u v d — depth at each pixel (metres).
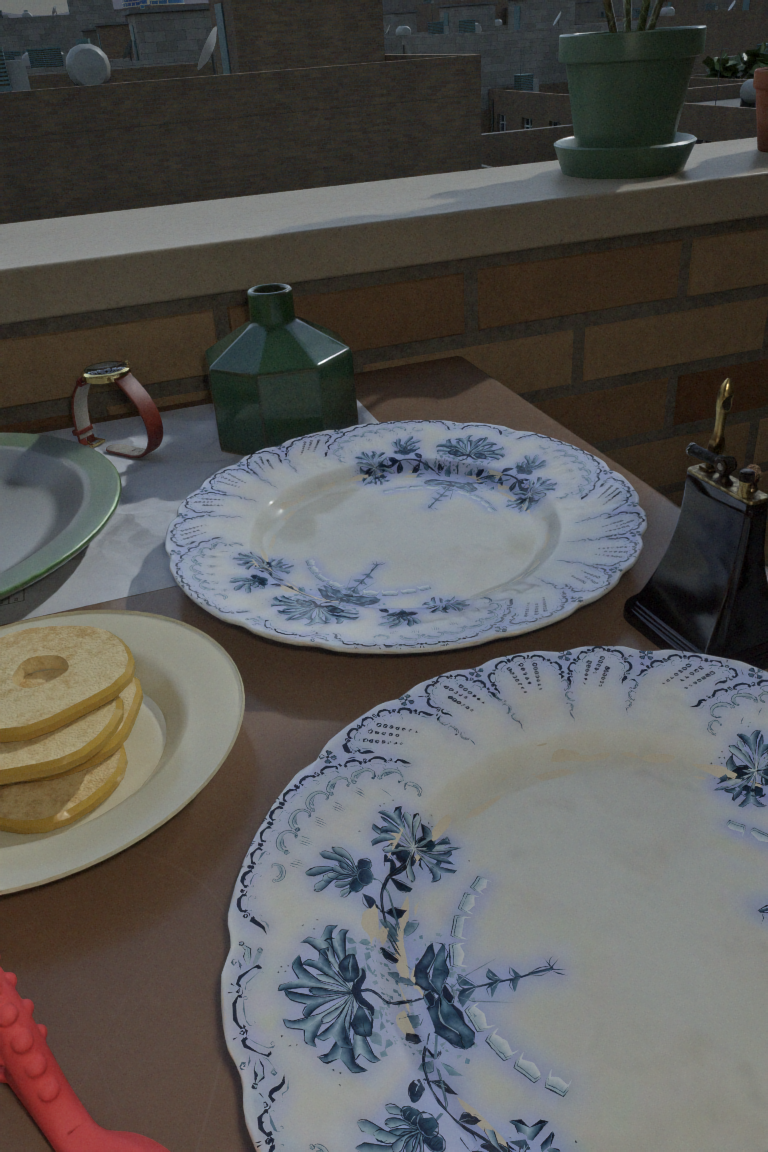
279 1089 0.232
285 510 0.546
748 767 0.333
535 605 0.422
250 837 0.336
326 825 0.310
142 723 0.389
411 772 0.333
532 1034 0.256
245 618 0.423
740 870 0.300
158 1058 0.265
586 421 0.917
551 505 0.520
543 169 0.931
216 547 0.491
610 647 0.382
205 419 0.709
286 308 0.620
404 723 0.352
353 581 0.475
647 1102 0.238
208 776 0.337
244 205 0.848
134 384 0.627
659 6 0.824
